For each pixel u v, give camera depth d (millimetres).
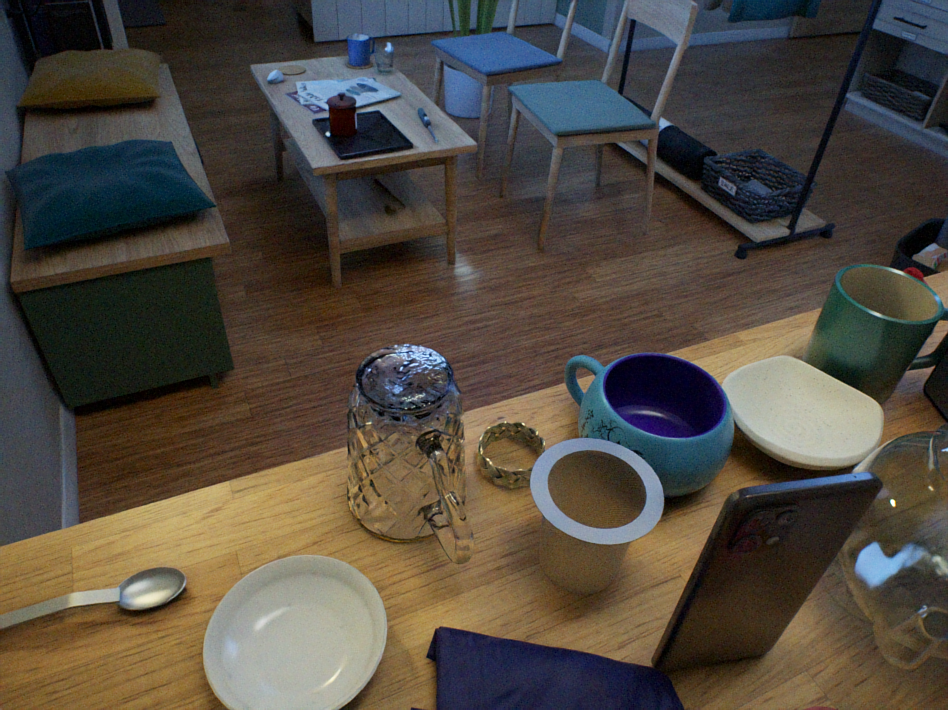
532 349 2026
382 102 2272
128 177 1578
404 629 409
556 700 367
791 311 2237
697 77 3993
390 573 437
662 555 457
